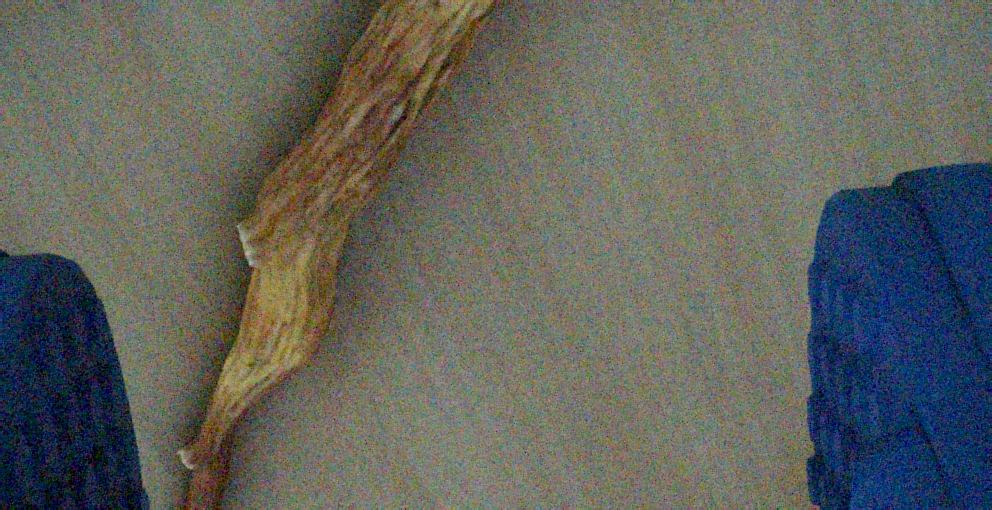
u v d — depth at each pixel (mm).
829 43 170
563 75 163
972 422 75
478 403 188
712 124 172
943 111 179
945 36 173
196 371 174
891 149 181
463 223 171
